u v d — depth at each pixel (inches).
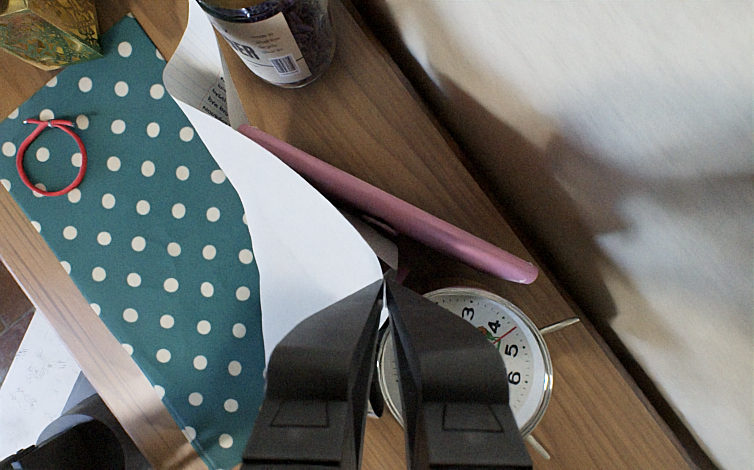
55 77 11.31
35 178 11.44
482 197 10.80
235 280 11.19
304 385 2.65
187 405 11.35
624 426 10.75
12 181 11.47
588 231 8.66
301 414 2.55
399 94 10.85
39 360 18.56
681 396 10.15
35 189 11.24
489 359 2.69
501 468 2.21
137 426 11.56
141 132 11.23
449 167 10.83
